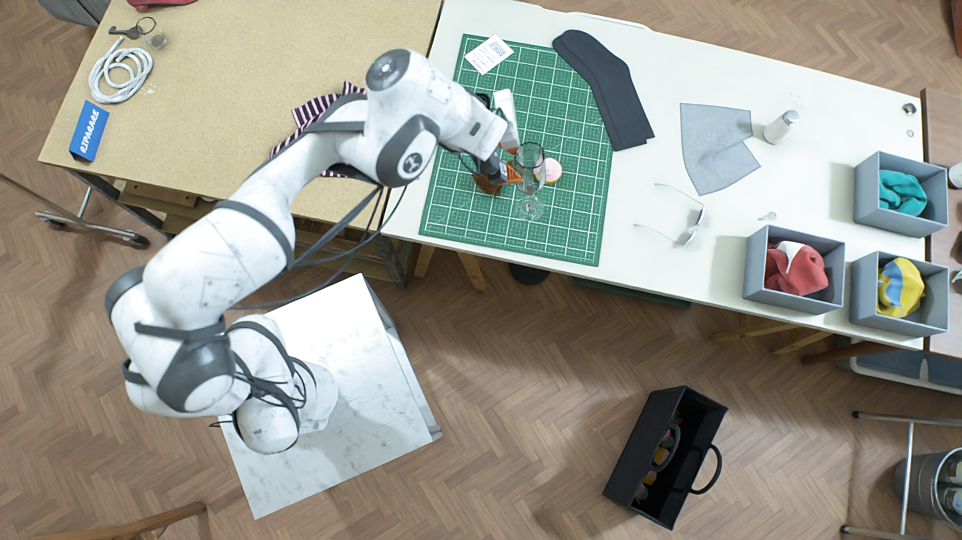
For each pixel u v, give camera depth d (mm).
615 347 2126
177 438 2045
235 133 1519
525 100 1536
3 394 2080
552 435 2049
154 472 2014
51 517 1969
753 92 1548
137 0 1569
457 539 1962
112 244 2230
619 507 1986
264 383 1000
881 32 2481
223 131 1521
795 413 2061
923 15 2512
